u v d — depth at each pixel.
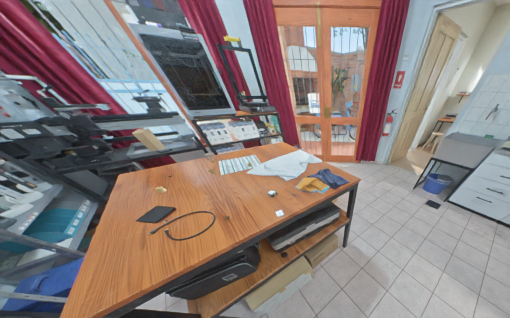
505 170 1.458
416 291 1.166
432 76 2.223
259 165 0.897
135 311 0.399
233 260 0.623
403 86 2.111
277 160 0.964
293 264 0.982
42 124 1.097
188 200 0.621
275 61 1.875
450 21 1.773
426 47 1.824
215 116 1.650
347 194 2.203
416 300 1.117
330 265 1.323
